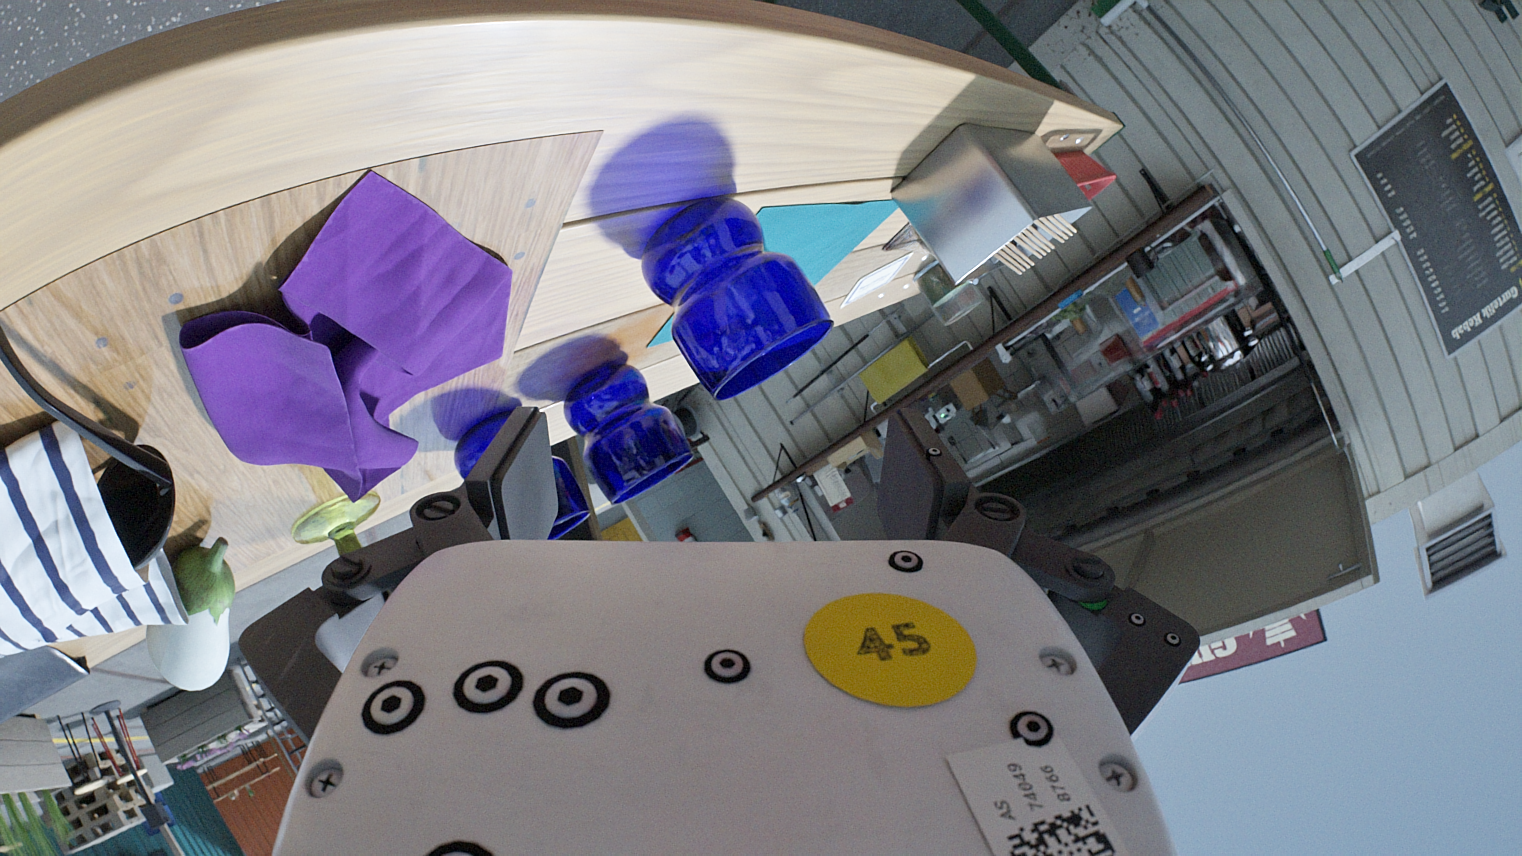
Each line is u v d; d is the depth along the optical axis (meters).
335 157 0.155
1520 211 0.728
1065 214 0.576
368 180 0.173
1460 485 1.334
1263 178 1.597
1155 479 3.708
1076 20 1.852
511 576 0.078
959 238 0.477
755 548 0.089
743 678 0.061
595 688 0.058
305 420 0.223
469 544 0.086
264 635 0.077
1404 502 1.453
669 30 0.198
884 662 0.064
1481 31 0.562
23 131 0.051
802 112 0.308
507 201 0.238
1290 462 1.851
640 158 0.269
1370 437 1.543
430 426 0.393
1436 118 0.924
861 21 1.430
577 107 0.211
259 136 0.125
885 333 3.149
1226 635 1.375
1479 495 1.248
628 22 0.183
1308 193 1.490
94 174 0.083
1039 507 4.796
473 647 0.064
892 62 0.301
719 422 4.418
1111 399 2.668
